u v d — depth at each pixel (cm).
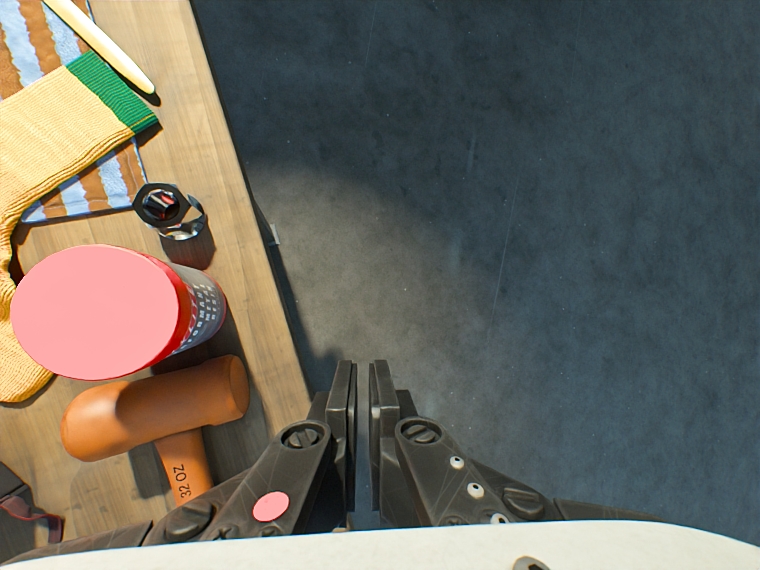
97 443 17.8
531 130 131.7
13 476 20.4
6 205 19.9
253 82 99.3
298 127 103.3
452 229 120.0
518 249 129.1
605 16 145.1
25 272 21.0
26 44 20.8
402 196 114.0
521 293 129.3
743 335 173.7
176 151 23.7
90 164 21.6
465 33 122.6
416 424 6.5
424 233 116.5
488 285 124.6
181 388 19.6
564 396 135.5
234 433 24.7
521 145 130.1
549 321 133.5
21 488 20.4
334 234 106.5
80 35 21.4
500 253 126.4
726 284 169.7
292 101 102.8
